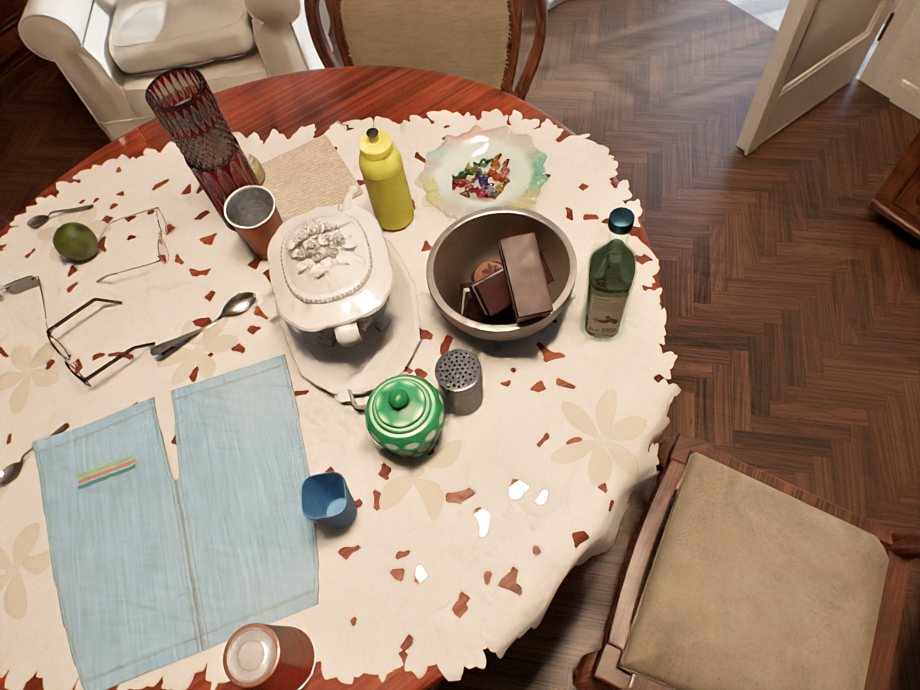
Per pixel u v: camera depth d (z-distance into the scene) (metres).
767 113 2.071
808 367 1.866
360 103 1.416
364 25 1.480
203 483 1.042
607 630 1.237
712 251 2.077
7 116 2.712
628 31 2.588
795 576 1.150
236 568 0.974
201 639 0.932
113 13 2.290
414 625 0.916
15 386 1.164
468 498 0.992
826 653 1.090
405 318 1.142
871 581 1.143
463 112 1.373
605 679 1.157
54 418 1.126
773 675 1.088
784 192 2.156
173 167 1.379
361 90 1.434
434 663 0.891
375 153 1.076
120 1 2.285
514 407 1.054
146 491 1.045
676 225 2.136
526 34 2.638
